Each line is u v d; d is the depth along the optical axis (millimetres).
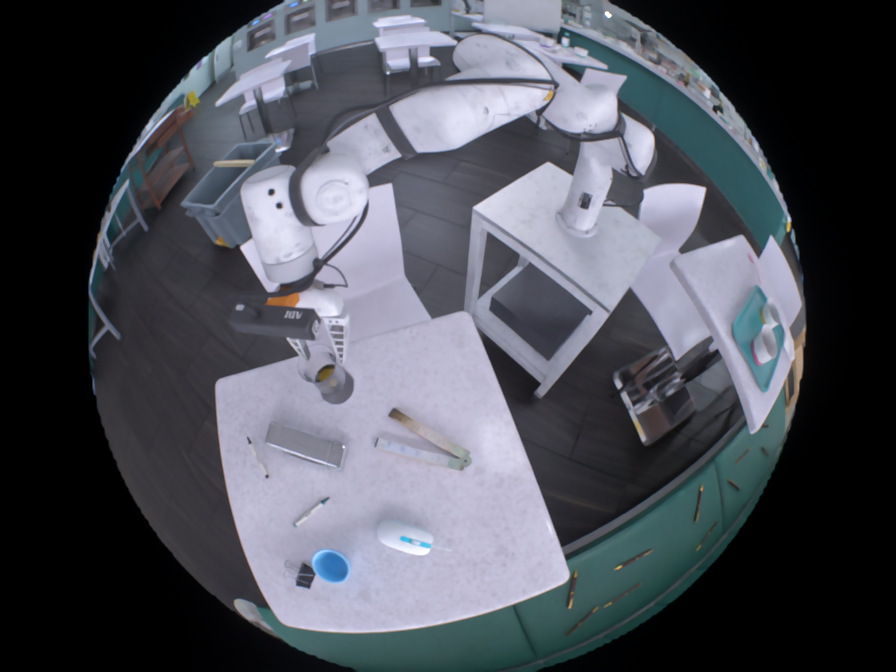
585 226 813
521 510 499
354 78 3200
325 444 529
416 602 413
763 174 1303
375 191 856
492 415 583
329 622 371
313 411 582
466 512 500
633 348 1485
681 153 2492
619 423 1308
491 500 509
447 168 2127
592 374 1424
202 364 1423
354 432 565
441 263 1718
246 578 904
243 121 2855
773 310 657
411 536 455
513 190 915
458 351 644
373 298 1094
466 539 476
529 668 401
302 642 479
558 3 2401
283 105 2933
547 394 1384
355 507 499
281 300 383
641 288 1112
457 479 528
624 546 686
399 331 664
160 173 1893
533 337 1198
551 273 809
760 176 1430
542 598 629
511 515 495
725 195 2107
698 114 1920
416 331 664
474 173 2101
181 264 1766
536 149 2288
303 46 2362
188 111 1849
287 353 1467
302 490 508
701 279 745
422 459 536
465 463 533
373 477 527
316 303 429
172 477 1100
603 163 656
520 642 543
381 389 606
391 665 476
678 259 776
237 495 488
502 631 575
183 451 1185
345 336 475
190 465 1156
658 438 1237
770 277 984
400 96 330
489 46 303
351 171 316
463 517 495
